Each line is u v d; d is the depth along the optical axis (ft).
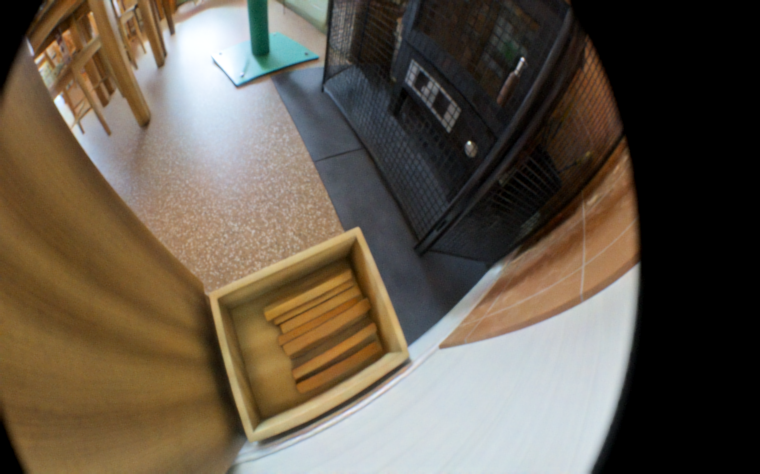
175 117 2.193
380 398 0.935
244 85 2.413
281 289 1.404
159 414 0.441
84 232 0.320
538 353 0.294
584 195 0.437
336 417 0.929
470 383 0.501
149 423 0.379
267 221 1.704
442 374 0.724
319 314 1.311
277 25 3.442
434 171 2.023
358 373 1.183
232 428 0.928
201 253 1.582
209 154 1.944
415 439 0.455
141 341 0.489
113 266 0.435
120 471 0.199
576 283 0.245
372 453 0.517
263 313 1.344
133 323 0.475
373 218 1.748
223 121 2.130
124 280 0.480
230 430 0.893
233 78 2.426
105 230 0.419
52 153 0.184
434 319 1.475
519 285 0.726
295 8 3.775
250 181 1.834
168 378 0.570
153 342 0.556
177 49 3.205
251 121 2.128
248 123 2.115
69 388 0.165
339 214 1.740
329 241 1.230
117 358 0.354
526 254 0.993
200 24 3.888
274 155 1.952
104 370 0.291
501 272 1.252
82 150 0.309
